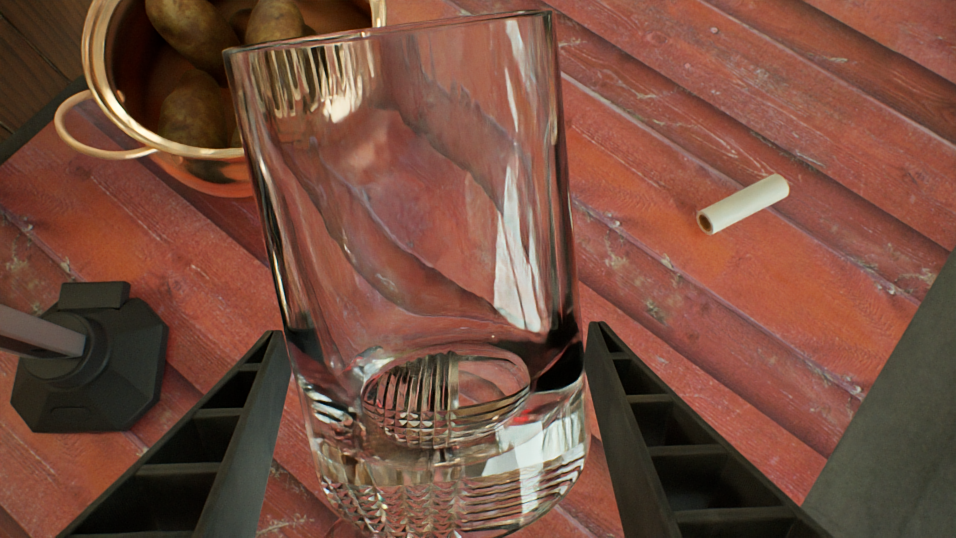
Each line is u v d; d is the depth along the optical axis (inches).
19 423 20.30
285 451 19.89
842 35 24.64
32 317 16.66
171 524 4.89
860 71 24.10
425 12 25.31
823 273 21.51
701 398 20.22
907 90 23.80
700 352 20.70
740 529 4.27
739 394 20.25
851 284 21.37
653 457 4.71
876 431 19.91
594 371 6.06
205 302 21.52
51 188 23.02
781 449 19.68
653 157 23.05
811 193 22.49
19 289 21.78
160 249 22.18
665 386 5.37
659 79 24.12
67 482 19.69
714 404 20.16
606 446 5.66
